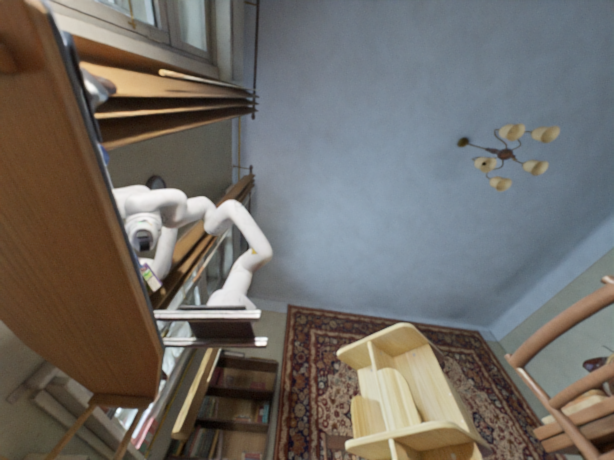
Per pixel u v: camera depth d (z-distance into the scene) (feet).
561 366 10.367
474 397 10.263
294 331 11.358
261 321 11.522
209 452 7.092
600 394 1.894
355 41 6.526
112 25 2.648
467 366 11.596
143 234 1.567
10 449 2.256
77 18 2.267
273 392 8.108
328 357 10.538
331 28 6.376
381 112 7.545
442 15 6.186
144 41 3.158
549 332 1.716
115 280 1.353
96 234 1.160
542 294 11.619
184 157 4.561
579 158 8.281
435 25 6.303
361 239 10.534
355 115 7.609
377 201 9.410
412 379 2.997
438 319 13.863
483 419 9.529
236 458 7.095
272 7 6.154
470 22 6.256
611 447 1.711
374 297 12.827
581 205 9.352
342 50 6.647
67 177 0.987
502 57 6.674
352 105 7.444
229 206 2.398
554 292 11.123
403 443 2.323
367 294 12.693
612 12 6.095
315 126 7.824
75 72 0.878
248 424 7.255
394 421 2.323
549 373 10.762
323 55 6.720
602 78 6.919
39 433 2.528
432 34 6.411
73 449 3.045
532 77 6.935
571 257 10.691
